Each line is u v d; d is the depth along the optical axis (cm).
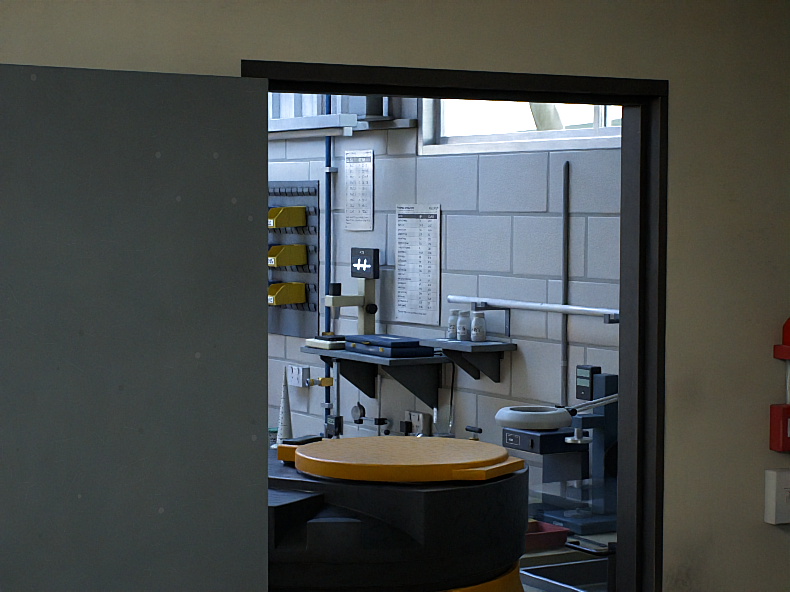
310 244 703.9
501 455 414.0
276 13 327.0
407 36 341.3
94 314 301.0
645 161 376.6
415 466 398.3
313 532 385.9
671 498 379.4
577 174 554.0
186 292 312.1
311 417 707.9
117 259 303.3
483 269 600.4
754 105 385.9
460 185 611.2
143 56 314.3
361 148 668.6
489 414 599.3
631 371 380.0
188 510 314.3
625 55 367.7
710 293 382.2
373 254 648.2
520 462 416.3
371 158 661.4
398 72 340.3
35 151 292.9
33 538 295.8
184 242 311.4
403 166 643.2
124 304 304.5
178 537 313.3
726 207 383.3
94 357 301.4
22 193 291.8
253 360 321.4
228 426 318.7
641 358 378.6
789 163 391.7
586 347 552.4
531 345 577.4
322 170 687.1
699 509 383.5
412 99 637.5
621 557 384.5
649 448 378.1
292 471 419.3
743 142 384.8
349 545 386.4
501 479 408.5
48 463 296.9
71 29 307.4
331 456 410.8
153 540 310.1
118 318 303.9
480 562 402.7
